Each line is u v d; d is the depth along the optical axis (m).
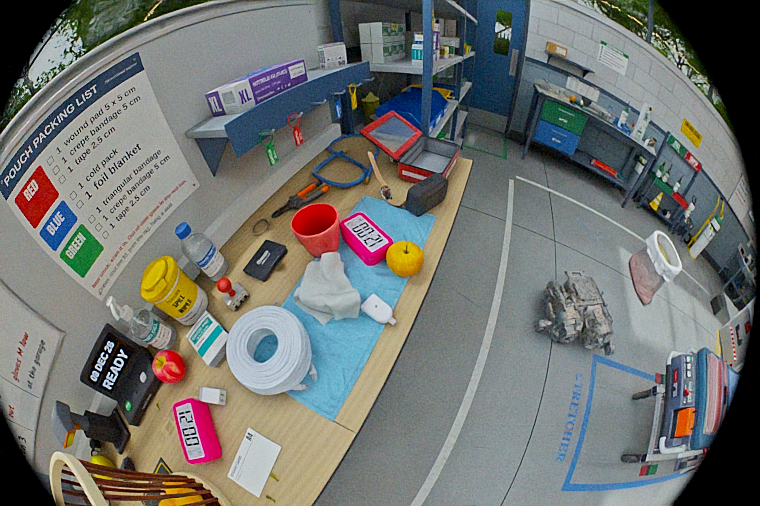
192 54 0.315
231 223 0.628
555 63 1.512
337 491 0.811
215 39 0.338
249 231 0.650
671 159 1.071
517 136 2.559
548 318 1.119
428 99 0.751
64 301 0.222
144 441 0.291
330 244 0.527
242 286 0.539
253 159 0.653
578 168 2.277
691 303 0.871
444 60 0.870
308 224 0.568
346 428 0.350
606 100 1.390
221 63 0.397
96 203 0.269
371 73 1.063
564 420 0.846
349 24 0.732
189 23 0.249
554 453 0.746
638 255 1.209
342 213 0.657
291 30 0.505
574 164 2.307
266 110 0.408
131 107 0.259
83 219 0.247
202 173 0.513
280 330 0.410
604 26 0.691
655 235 0.974
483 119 2.764
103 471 0.085
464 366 1.156
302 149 0.792
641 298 1.111
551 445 0.782
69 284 0.235
